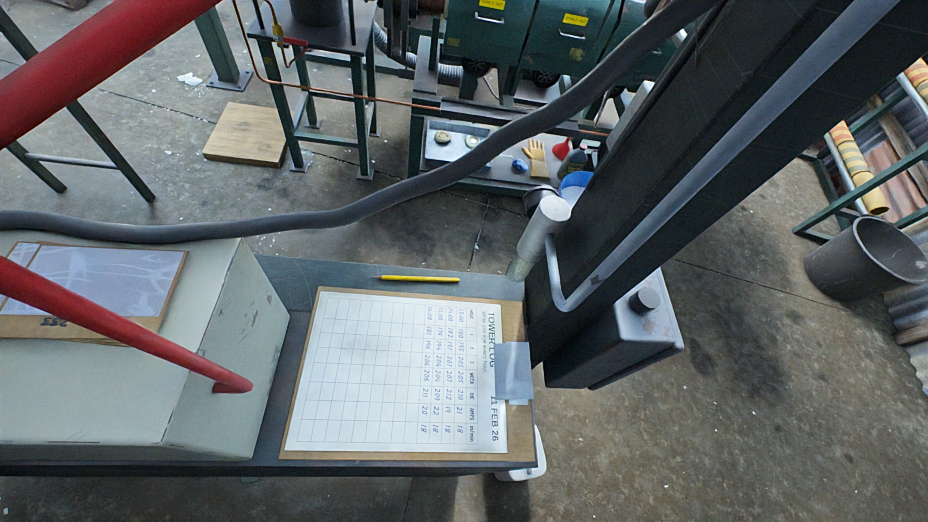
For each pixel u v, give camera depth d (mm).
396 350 533
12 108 77
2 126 79
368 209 317
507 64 1548
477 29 1425
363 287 578
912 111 2420
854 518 1564
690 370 1783
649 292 518
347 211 319
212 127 2019
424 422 491
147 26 75
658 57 1520
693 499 1488
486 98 2587
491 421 506
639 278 456
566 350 665
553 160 2199
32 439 250
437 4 1433
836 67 225
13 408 256
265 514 1226
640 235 272
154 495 1200
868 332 2112
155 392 276
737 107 249
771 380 1836
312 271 577
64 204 1646
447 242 1910
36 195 1644
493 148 274
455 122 2233
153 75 2136
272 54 1465
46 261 303
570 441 1517
